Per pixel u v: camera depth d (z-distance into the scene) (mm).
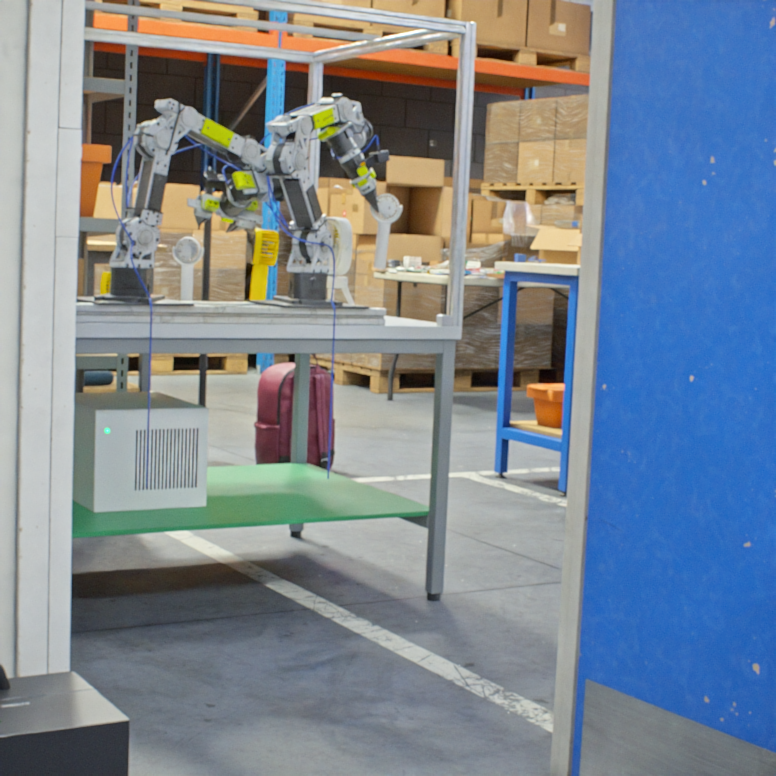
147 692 2871
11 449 1819
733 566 2060
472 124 11636
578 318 2402
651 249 2181
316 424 5616
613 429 2258
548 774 2520
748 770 2041
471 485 5521
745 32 2016
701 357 2103
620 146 2230
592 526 2303
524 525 4776
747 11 2012
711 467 2091
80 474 3576
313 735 2669
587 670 2319
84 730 1606
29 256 1791
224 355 9348
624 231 2228
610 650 2274
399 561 4159
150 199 3280
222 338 3337
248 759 2529
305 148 3413
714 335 2081
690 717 2134
